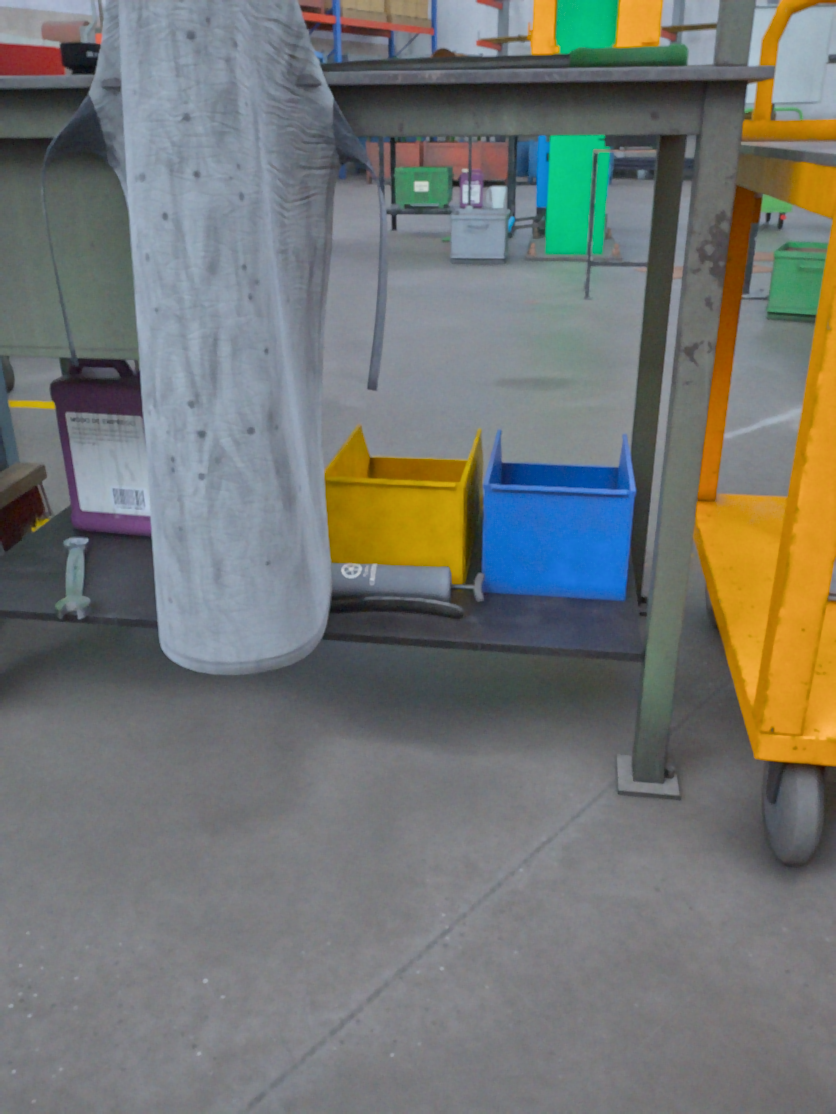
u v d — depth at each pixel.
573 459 2.536
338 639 1.265
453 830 1.201
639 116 0.957
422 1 17.111
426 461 1.647
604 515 1.291
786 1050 0.914
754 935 1.043
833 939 1.038
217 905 1.088
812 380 0.897
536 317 4.425
